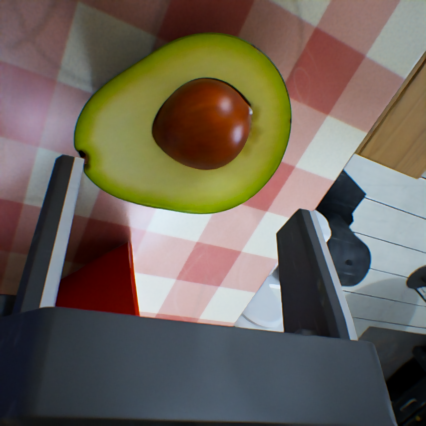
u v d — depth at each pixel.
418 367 2.267
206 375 0.093
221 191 0.177
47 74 0.178
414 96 0.601
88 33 0.172
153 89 0.162
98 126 0.162
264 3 0.183
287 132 0.176
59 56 0.175
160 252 0.258
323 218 0.954
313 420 0.096
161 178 0.172
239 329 0.103
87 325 0.089
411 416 2.209
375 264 1.590
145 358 0.090
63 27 0.169
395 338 1.993
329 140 0.238
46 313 0.088
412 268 1.670
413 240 1.557
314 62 0.206
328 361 0.107
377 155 0.653
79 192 0.218
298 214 0.163
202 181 0.175
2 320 0.092
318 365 0.105
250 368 0.098
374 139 0.632
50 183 0.127
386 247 1.542
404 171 0.690
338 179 1.042
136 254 0.254
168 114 0.158
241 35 0.189
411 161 0.680
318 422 0.096
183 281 0.279
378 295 1.728
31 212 0.218
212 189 0.176
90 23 0.170
